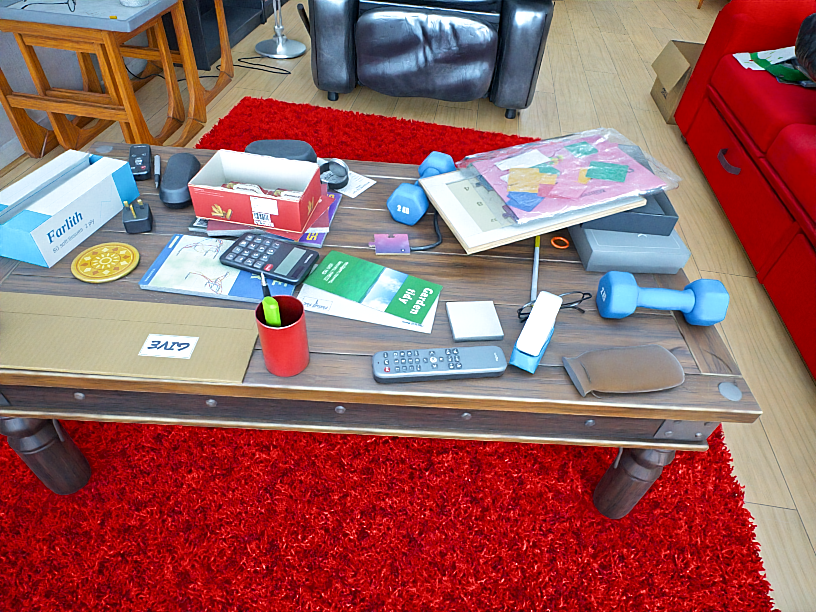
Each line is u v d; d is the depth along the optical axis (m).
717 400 0.735
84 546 0.918
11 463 1.013
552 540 0.992
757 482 1.137
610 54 3.180
